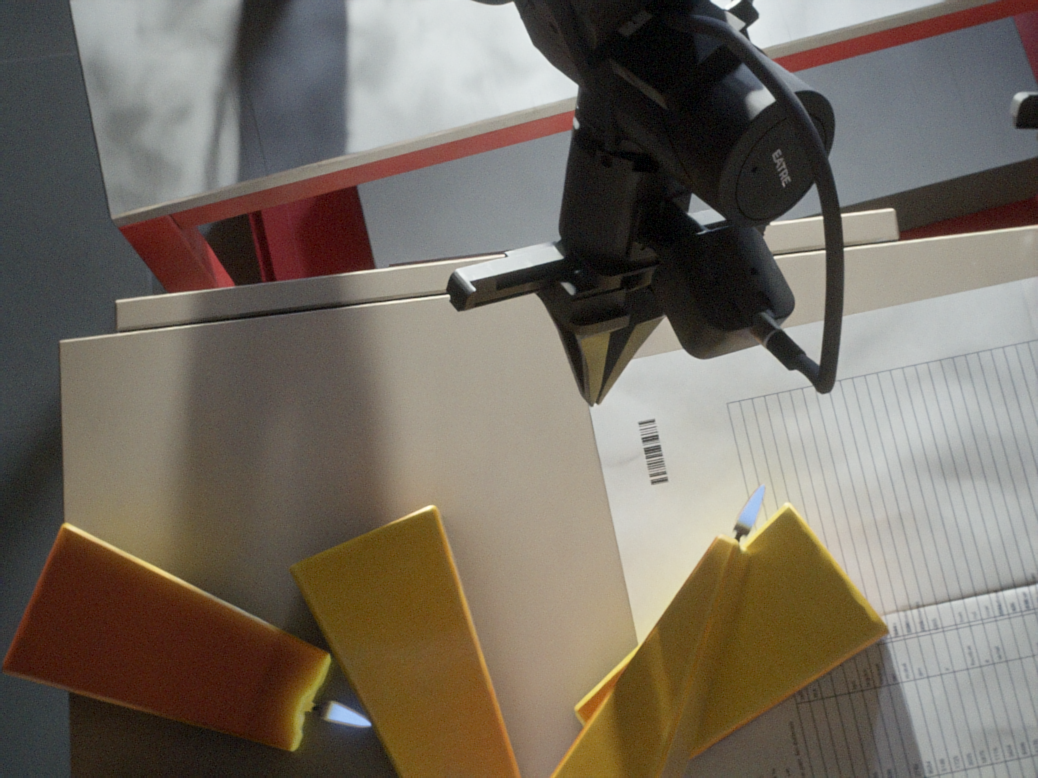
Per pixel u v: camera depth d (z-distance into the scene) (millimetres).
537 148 1539
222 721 901
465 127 1033
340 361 972
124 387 976
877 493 934
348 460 957
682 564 930
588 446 951
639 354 963
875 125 1526
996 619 912
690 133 710
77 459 966
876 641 872
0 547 1733
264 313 987
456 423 959
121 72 1055
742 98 699
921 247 969
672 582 927
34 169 1840
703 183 712
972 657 908
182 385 974
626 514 939
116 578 903
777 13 1039
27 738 1680
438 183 1536
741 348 763
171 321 987
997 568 919
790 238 978
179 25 1061
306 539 946
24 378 1779
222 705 902
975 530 925
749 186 714
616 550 934
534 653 922
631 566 931
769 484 938
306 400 967
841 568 873
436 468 953
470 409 960
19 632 889
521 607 929
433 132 1032
